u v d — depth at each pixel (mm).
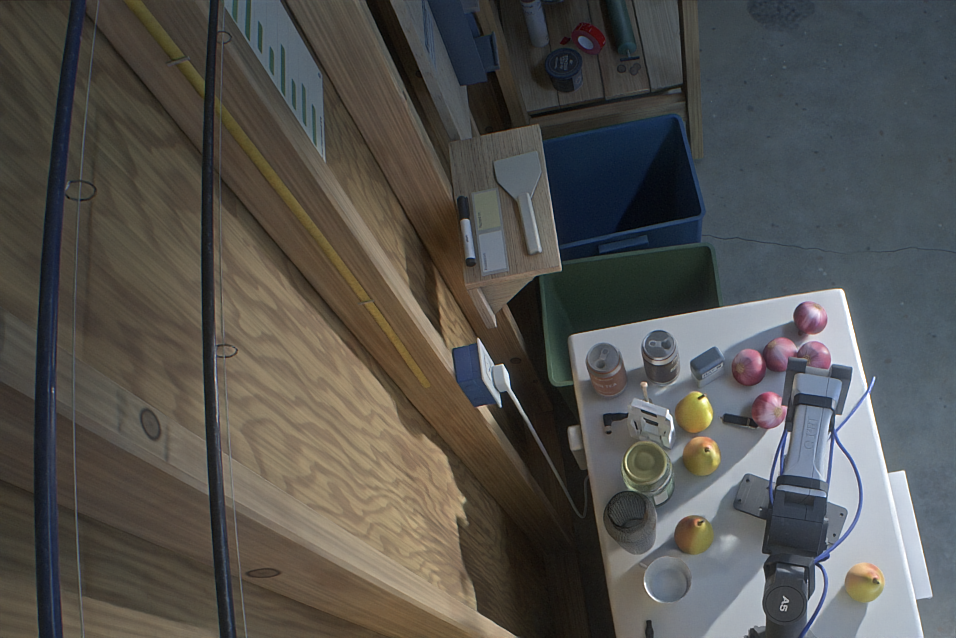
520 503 2035
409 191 1509
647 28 2522
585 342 1750
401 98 1284
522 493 1971
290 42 1054
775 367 1697
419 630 1131
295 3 1053
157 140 702
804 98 2754
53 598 336
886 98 2753
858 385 1734
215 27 545
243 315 853
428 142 1424
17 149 506
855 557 1691
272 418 893
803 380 1266
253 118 757
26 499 500
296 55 1074
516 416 2477
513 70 2277
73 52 374
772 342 1694
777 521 1210
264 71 739
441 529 1496
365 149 1364
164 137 715
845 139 2733
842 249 2681
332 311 1120
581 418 1734
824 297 1759
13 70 499
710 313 1756
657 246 2238
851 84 2761
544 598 2415
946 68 2769
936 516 2571
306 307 1030
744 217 2697
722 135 2737
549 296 2179
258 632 792
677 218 2600
